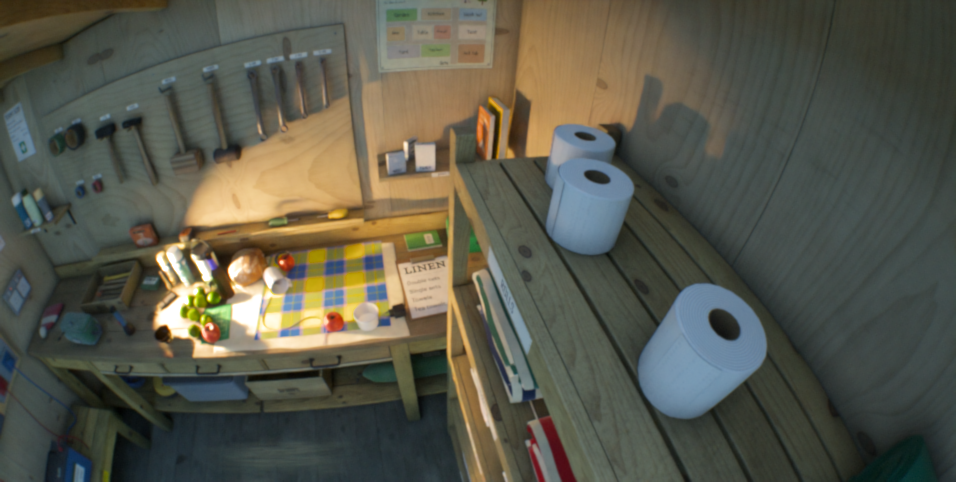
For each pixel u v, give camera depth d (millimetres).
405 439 1671
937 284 123
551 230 517
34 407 642
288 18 935
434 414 1799
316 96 1127
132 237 1145
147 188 1099
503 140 1251
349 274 1389
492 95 1312
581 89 872
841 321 276
